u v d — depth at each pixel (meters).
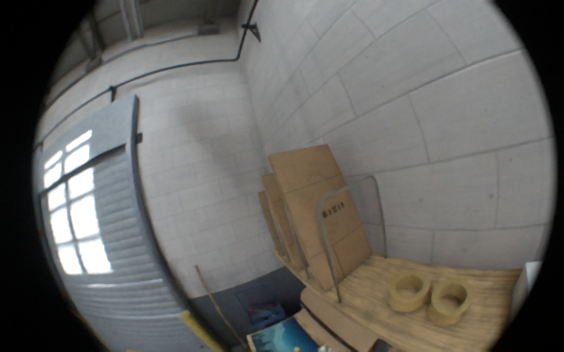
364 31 0.304
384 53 0.293
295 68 0.673
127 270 0.566
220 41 1.317
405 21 0.182
